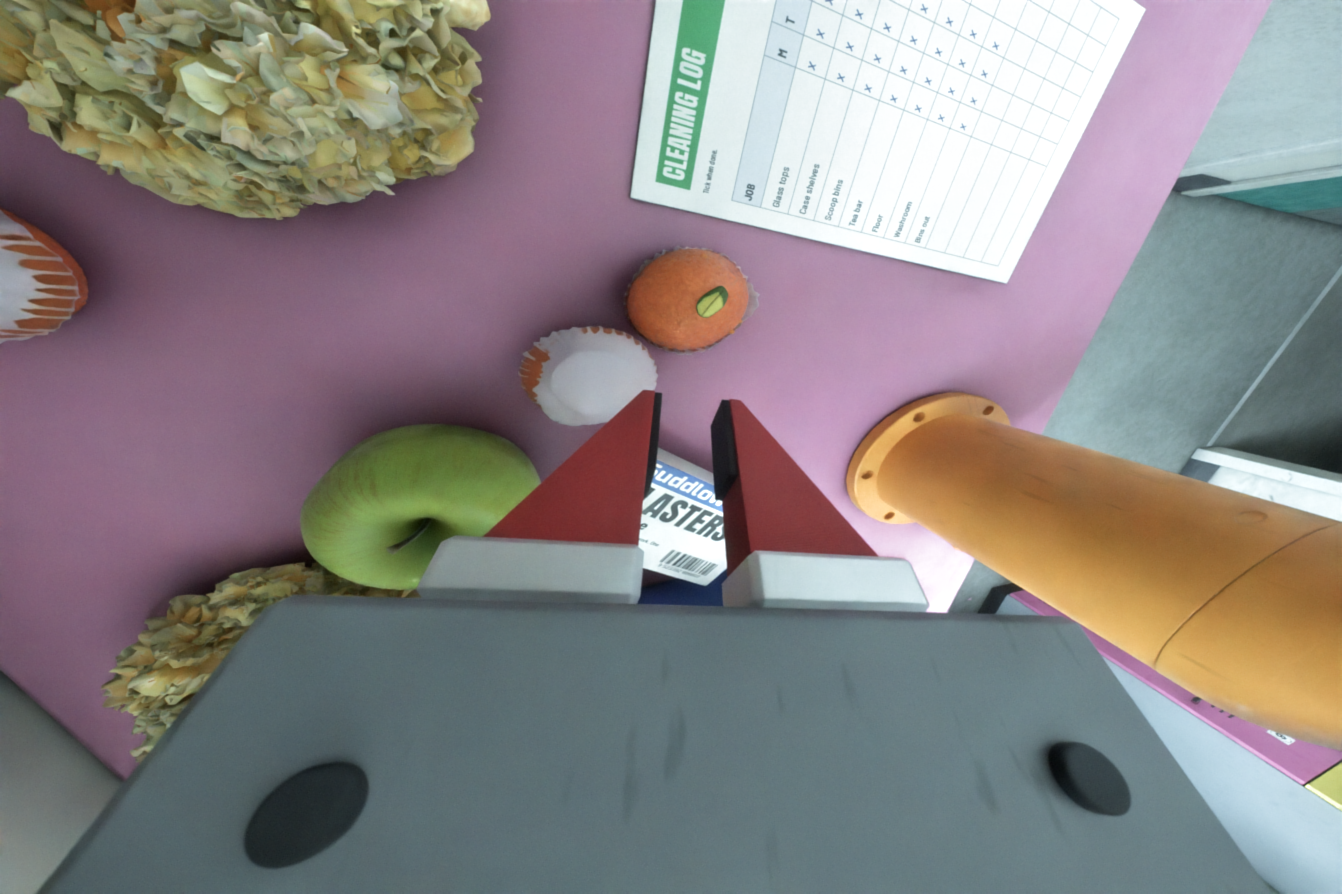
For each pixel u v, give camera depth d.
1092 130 0.211
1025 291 0.248
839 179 0.183
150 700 0.154
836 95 0.167
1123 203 0.239
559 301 0.174
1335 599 0.121
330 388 0.163
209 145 0.094
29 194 0.119
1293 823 1.205
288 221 0.137
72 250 0.126
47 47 0.089
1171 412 1.745
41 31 0.087
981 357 0.263
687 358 0.203
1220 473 1.913
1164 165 0.235
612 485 0.082
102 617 0.177
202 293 0.139
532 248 0.162
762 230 0.185
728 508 0.095
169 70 0.085
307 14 0.089
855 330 0.225
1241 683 0.131
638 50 0.144
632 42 0.142
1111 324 1.369
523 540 0.068
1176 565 0.146
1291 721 0.125
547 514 0.074
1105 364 1.458
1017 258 0.233
